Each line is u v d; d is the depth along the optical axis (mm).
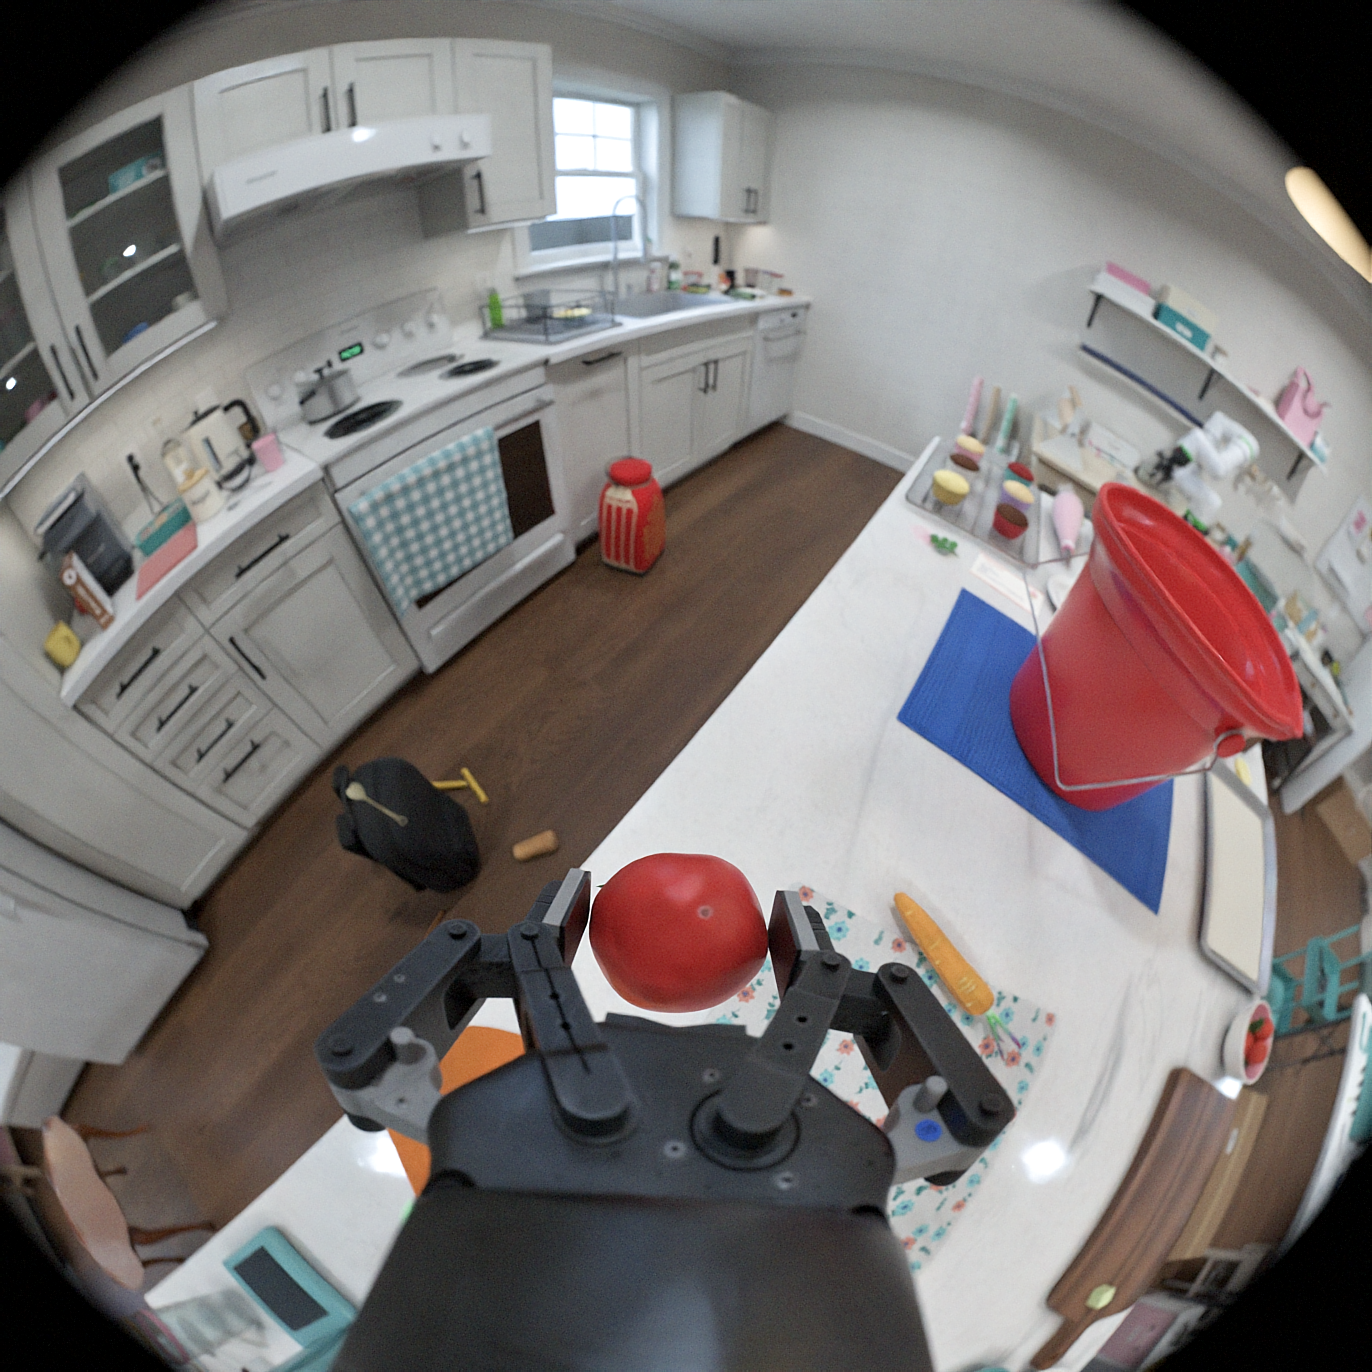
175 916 905
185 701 791
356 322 1035
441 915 1156
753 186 1531
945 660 508
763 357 2130
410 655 1469
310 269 806
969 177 995
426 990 83
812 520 2169
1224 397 839
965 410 2019
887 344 2031
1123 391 1291
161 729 749
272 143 297
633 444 1801
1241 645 251
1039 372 1571
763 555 2000
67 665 512
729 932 133
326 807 1322
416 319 1192
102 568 639
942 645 521
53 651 463
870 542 634
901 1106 65
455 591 1455
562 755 1455
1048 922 332
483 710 1545
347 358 1092
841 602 560
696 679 1621
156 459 766
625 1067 73
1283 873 920
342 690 1297
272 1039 866
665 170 1406
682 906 136
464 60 389
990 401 1823
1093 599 309
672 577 1909
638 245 1693
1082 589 331
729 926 134
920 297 1701
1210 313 576
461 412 1100
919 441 2347
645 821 406
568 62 663
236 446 838
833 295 1986
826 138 1197
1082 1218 129
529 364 1160
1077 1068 240
